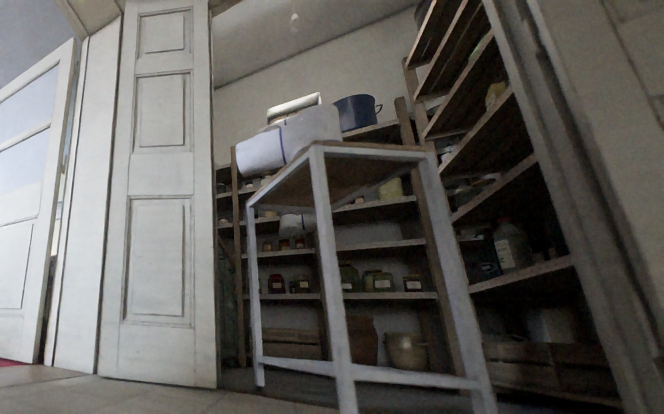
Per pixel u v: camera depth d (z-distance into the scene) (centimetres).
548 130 75.0
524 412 103.2
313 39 238.2
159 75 135.6
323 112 100.6
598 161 63.8
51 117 165.4
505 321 150.5
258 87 265.2
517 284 115.3
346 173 95.2
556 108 72.7
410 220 182.7
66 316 127.3
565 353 93.7
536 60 76.8
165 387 96.6
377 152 81.9
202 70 130.8
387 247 167.6
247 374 156.1
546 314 127.0
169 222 115.4
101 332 108.5
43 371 108.6
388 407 92.2
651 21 62.2
